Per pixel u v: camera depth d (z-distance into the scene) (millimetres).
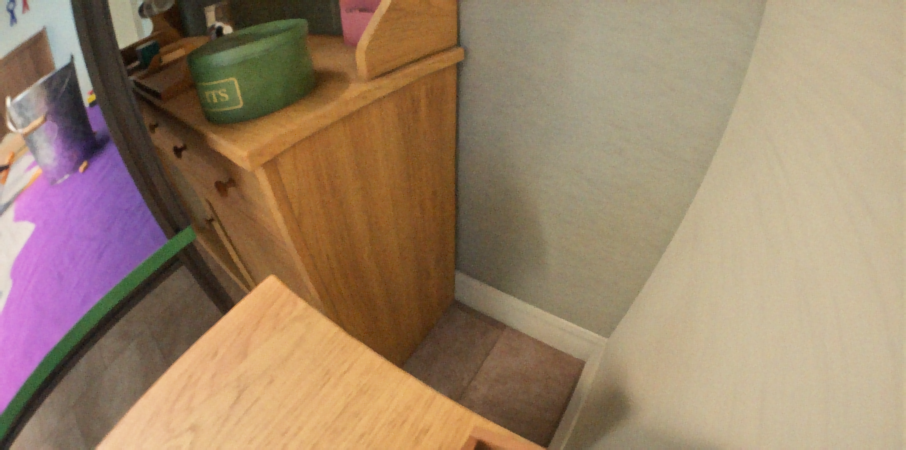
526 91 650
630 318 756
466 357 1057
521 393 963
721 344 251
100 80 206
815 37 179
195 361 243
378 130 548
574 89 594
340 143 483
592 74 559
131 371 832
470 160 834
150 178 311
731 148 419
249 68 352
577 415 772
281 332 280
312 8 749
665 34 447
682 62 457
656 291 613
